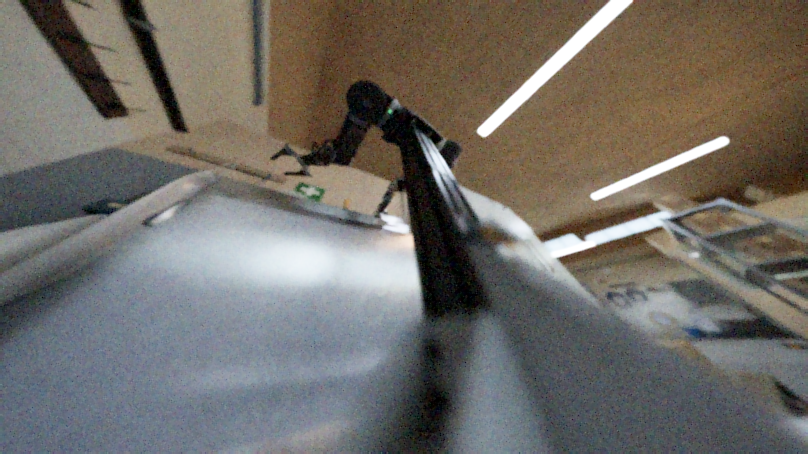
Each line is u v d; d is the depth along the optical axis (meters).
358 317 0.328
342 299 0.337
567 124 3.494
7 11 0.505
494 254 0.111
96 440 0.153
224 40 1.143
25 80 0.576
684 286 5.071
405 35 2.438
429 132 0.493
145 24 0.733
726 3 1.926
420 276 0.153
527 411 0.063
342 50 2.625
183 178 0.764
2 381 0.152
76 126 0.722
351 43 2.548
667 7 2.002
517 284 0.093
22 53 0.552
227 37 1.153
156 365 0.192
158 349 0.200
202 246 0.289
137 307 0.214
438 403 0.087
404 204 1.823
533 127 3.612
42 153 0.673
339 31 2.437
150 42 0.781
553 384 0.067
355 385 0.259
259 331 0.251
